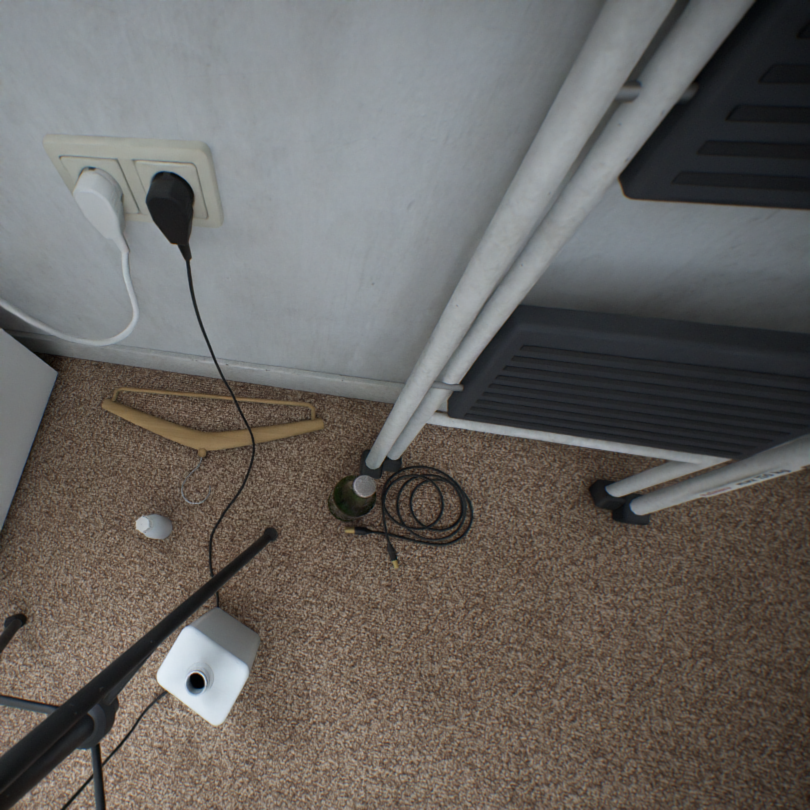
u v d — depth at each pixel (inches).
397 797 21.06
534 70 9.05
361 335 20.76
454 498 25.01
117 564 26.11
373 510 25.33
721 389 12.93
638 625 22.07
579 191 8.92
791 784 19.54
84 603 25.63
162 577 25.57
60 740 12.71
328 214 13.94
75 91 11.61
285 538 25.43
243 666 17.25
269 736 22.47
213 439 27.21
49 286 22.37
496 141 10.62
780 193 7.90
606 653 21.87
